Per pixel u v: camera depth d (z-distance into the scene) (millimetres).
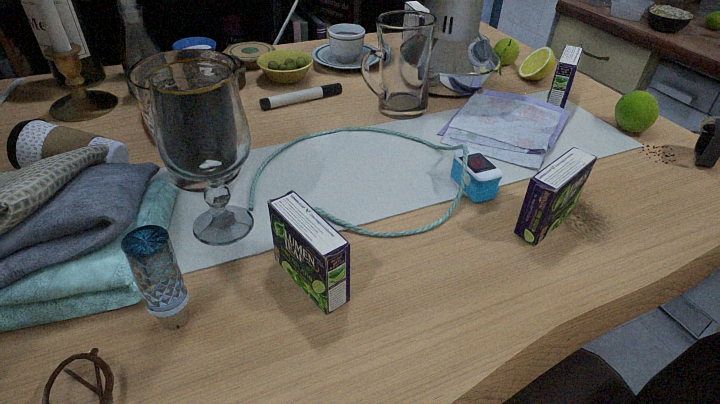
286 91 719
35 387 334
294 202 394
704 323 1568
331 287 370
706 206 524
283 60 768
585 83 776
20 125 497
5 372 343
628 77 1553
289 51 766
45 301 371
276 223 394
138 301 387
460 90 703
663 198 533
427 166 565
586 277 434
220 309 393
